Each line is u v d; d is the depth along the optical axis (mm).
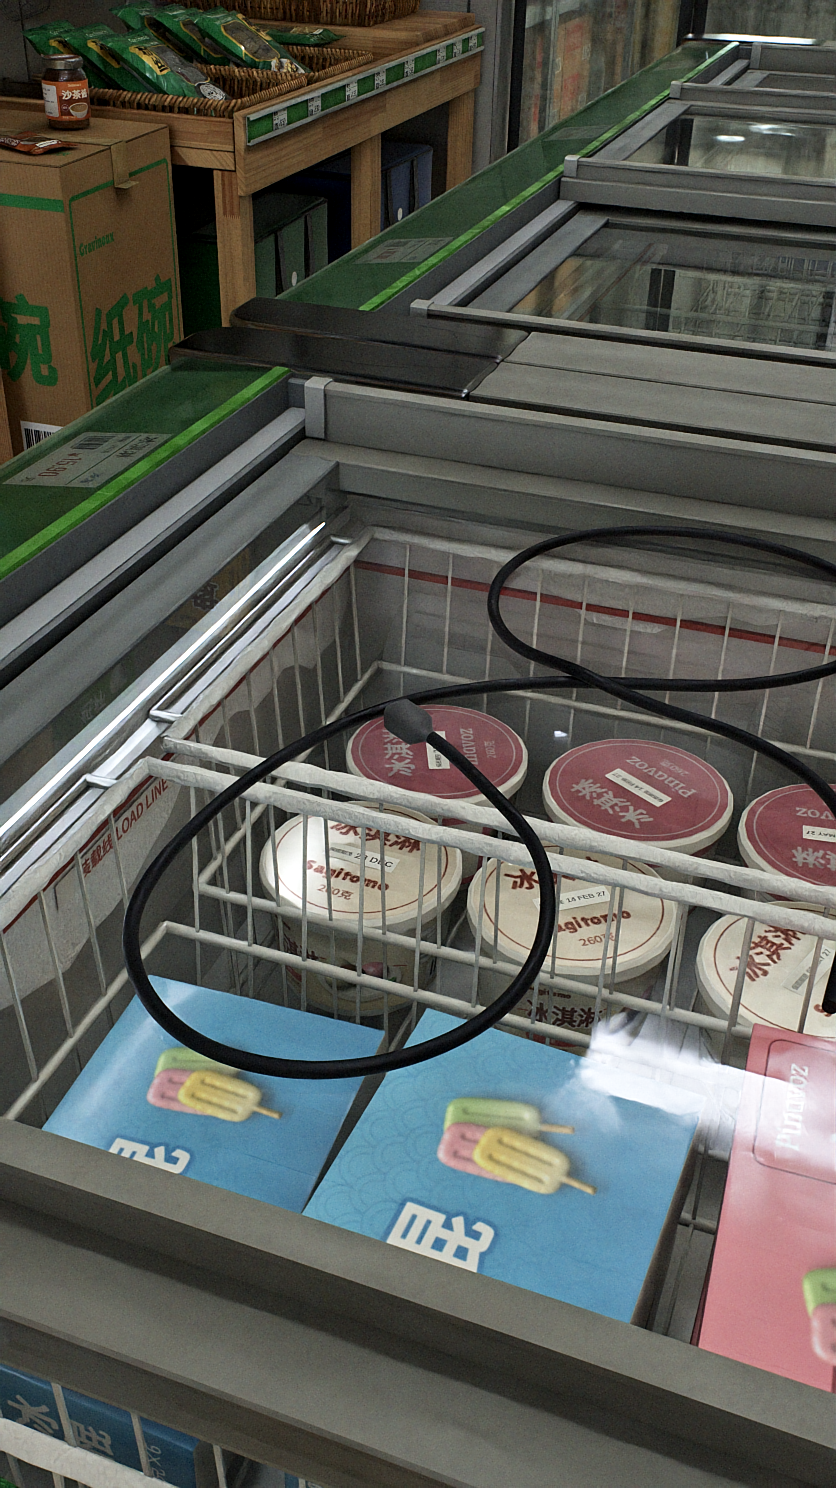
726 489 781
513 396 835
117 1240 345
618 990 706
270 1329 324
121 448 774
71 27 2657
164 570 706
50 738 591
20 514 702
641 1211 499
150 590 686
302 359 878
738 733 581
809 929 569
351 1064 424
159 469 741
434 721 876
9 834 607
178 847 513
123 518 717
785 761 566
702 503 782
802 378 866
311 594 799
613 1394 308
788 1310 468
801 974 690
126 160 2334
